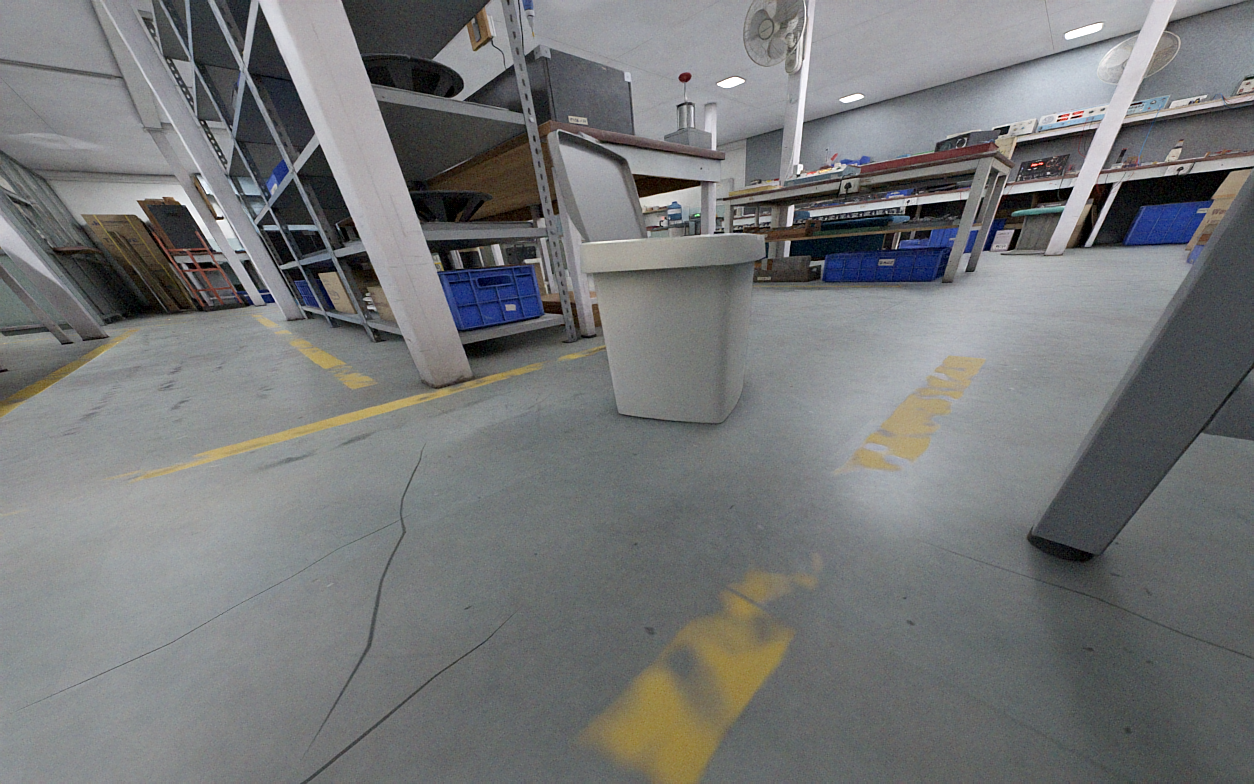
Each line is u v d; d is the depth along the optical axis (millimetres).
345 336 1910
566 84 1331
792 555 373
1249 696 239
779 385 814
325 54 662
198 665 311
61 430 883
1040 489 437
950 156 1926
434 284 892
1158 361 259
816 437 590
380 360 1332
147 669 311
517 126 1059
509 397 869
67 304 2498
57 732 271
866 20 3013
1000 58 3898
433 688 280
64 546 472
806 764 224
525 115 1037
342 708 272
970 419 608
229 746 254
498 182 1683
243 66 1207
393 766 238
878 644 286
